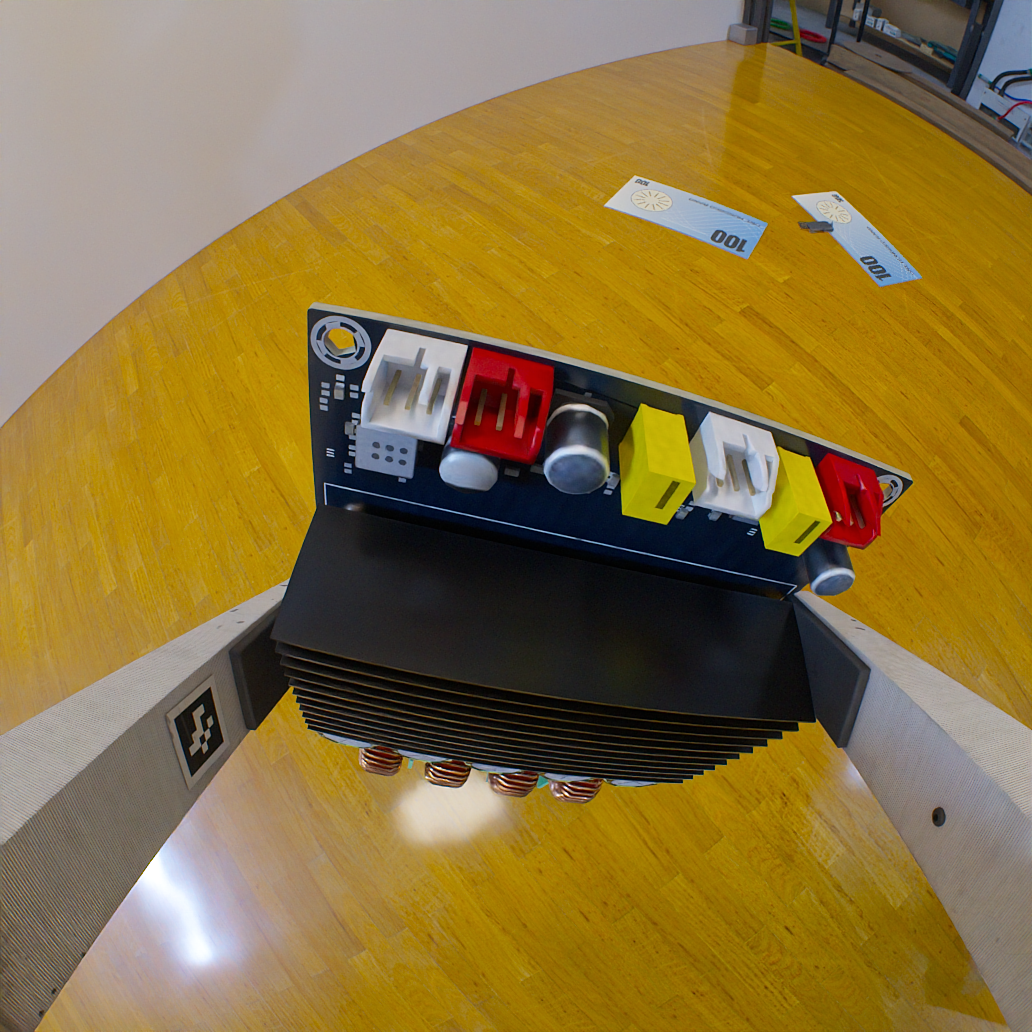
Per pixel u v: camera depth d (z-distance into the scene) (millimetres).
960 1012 163
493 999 224
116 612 343
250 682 75
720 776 267
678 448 63
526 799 274
